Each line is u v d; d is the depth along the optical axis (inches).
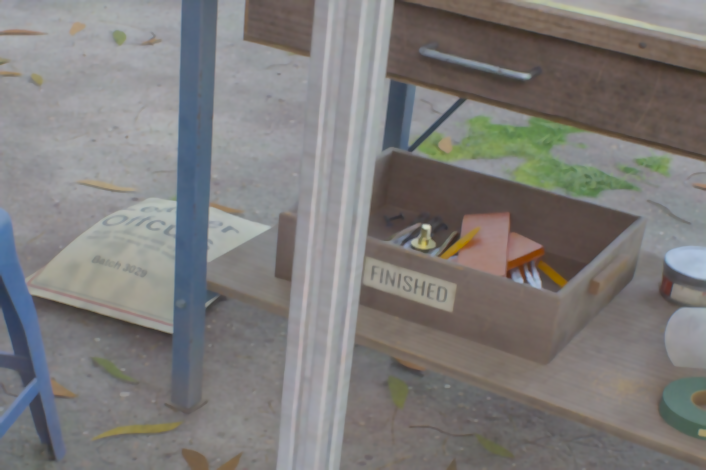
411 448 78.32
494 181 80.78
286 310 74.23
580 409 67.37
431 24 59.63
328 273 21.23
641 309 76.61
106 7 144.09
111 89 123.76
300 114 121.43
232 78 128.18
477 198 81.91
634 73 55.75
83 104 120.21
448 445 78.81
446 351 71.33
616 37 54.29
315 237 21.19
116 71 127.82
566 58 57.02
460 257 75.96
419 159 82.65
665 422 66.85
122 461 75.48
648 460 78.79
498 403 82.98
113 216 94.09
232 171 109.90
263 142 115.43
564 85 57.63
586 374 70.24
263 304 74.93
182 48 67.89
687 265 77.12
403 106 87.86
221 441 77.71
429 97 127.11
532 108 58.91
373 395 82.85
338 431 23.52
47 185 105.44
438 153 115.78
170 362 84.59
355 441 78.56
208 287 76.55
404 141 89.74
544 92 58.26
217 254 91.01
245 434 78.45
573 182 112.35
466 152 116.36
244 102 123.08
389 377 84.44
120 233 91.14
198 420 79.37
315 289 21.76
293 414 23.05
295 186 108.18
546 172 113.77
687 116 55.40
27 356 72.49
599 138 121.04
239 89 125.81
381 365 85.88
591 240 79.41
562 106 58.12
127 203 103.60
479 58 59.16
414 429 80.00
